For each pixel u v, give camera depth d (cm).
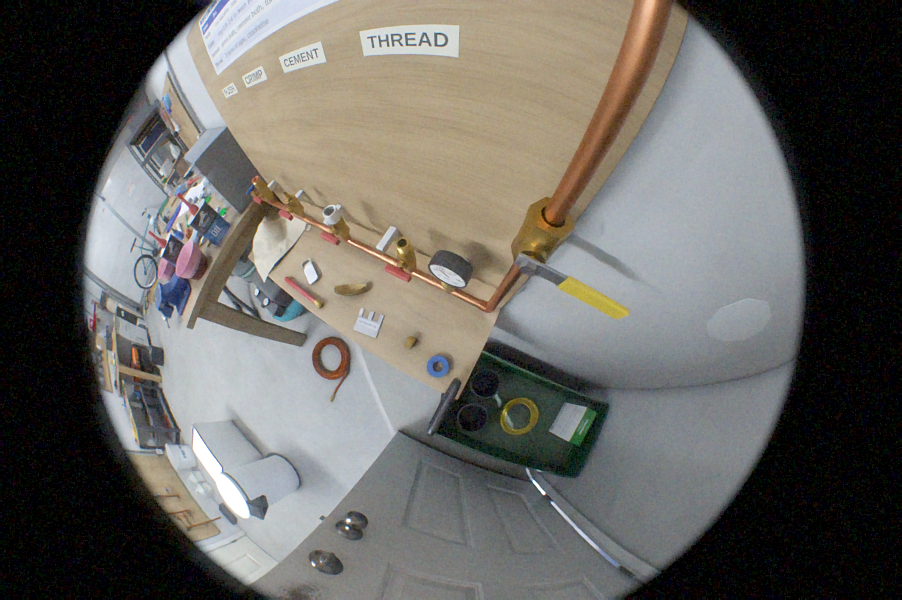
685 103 5.5
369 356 128.7
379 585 10.9
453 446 109.4
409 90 16.5
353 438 109.5
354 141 26.4
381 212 42.2
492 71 12.1
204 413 98.6
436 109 17.7
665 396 49.5
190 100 23.0
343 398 118.7
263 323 90.1
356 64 14.6
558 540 34.2
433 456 94.4
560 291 39.4
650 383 55.1
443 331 55.6
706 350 23.3
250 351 125.6
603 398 89.4
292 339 117.5
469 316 56.9
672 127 8.2
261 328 89.4
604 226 21.9
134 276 93.0
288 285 59.9
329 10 7.9
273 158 40.6
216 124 36.5
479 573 19.6
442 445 109.7
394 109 19.3
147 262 133.8
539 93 12.1
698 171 8.8
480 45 10.3
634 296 28.0
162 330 121.3
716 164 6.6
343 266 62.0
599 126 7.3
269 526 63.8
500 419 93.6
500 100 14.3
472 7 7.3
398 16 9.0
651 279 23.0
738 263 9.5
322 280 60.5
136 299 110.1
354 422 113.5
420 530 35.4
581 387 115.9
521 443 89.2
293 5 5.9
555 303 44.4
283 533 64.2
